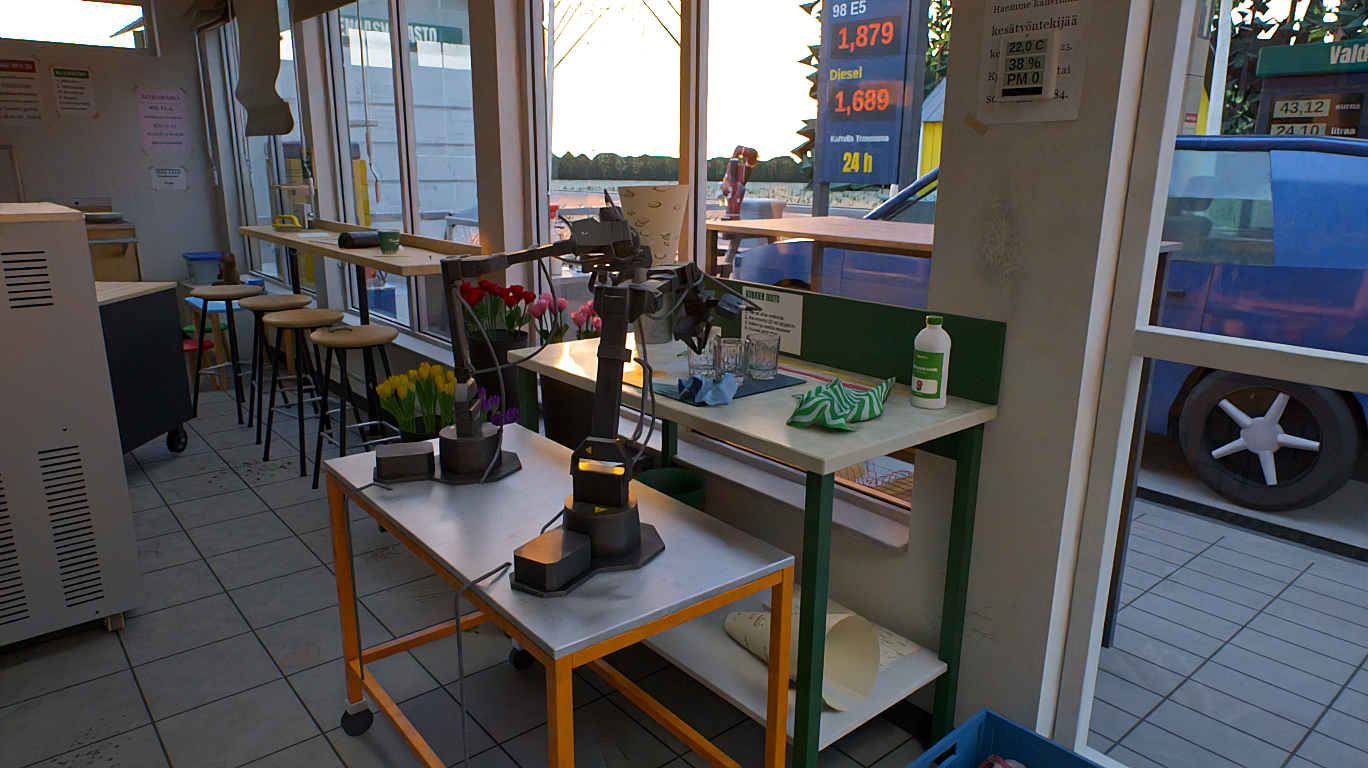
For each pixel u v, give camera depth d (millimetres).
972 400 1793
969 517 1820
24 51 5517
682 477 2504
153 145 6064
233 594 2698
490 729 2075
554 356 2149
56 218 2152
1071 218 1596
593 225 1727
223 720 2096
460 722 2099
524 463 1884
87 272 2217
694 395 1790
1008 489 1782
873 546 2083
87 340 2245
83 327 2234
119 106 5894
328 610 2610
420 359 3991
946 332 1813
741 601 2168
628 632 1251
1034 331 1685
